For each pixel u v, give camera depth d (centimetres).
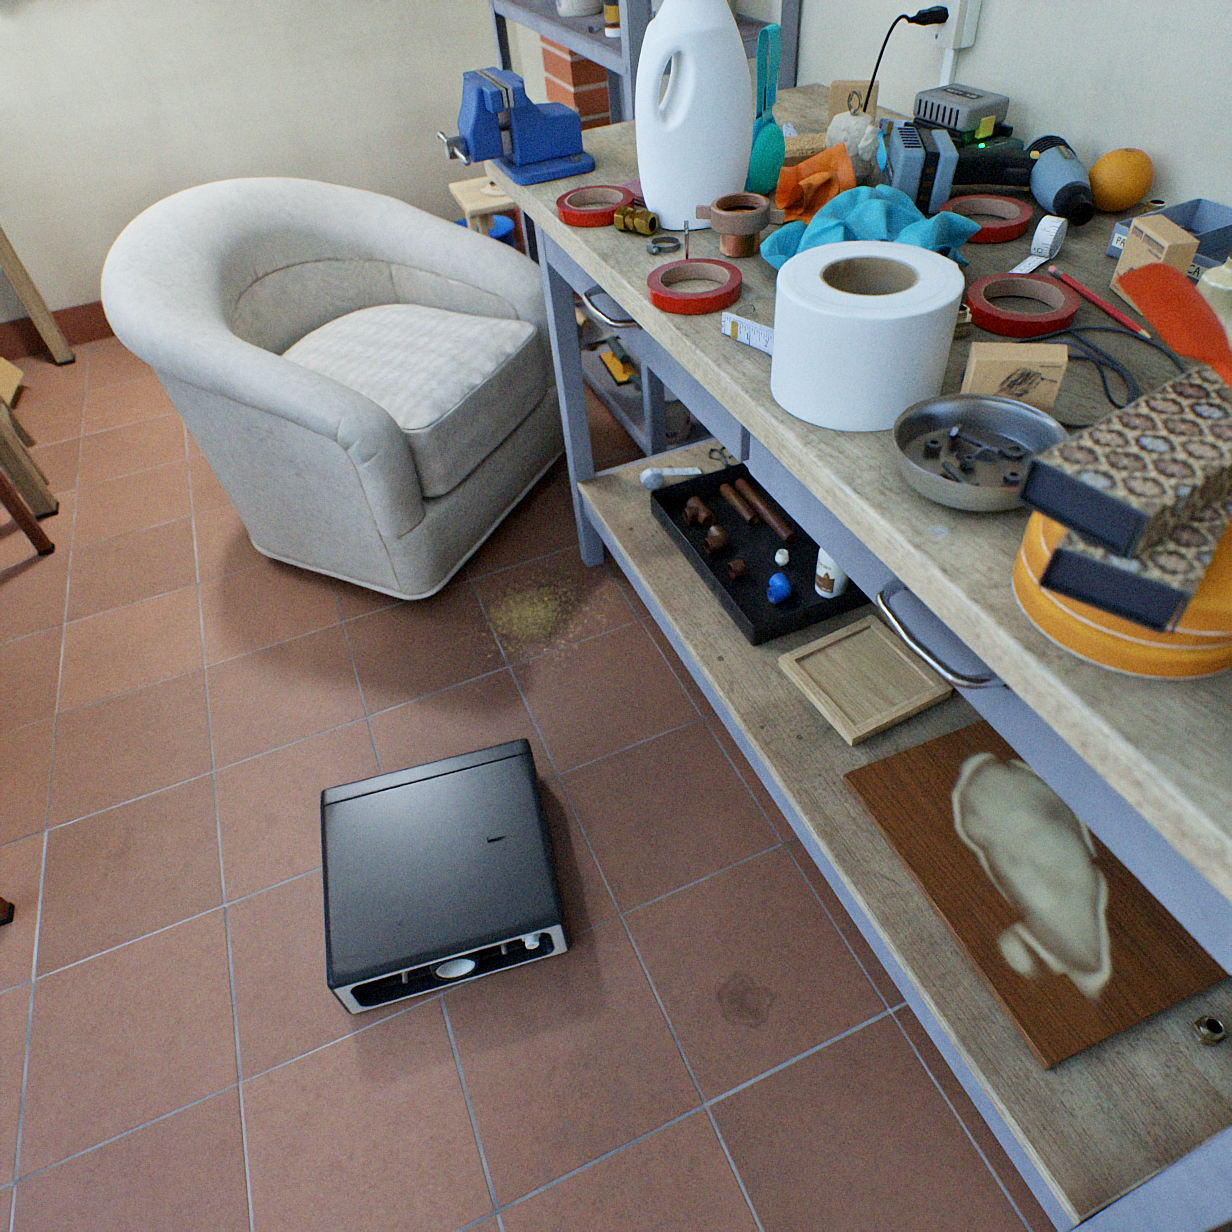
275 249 191.3
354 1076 121.6
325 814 140.3
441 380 174.8
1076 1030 95.1
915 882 110.0
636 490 175.8
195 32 262.0
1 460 213.9
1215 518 46.6
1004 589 58.6
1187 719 49.9
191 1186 113.2
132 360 291.0
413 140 304.2
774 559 157.0
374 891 129.7
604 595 189.7
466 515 186.2
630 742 160.3
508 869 130.7
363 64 284.1
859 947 129.6
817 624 144.7
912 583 63.8
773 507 168.0
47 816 157.9
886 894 109.6
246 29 266.3
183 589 201.9
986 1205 105.6
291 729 168.6
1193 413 48.6
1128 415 48.8
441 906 127.1
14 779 164.6
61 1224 111.2
